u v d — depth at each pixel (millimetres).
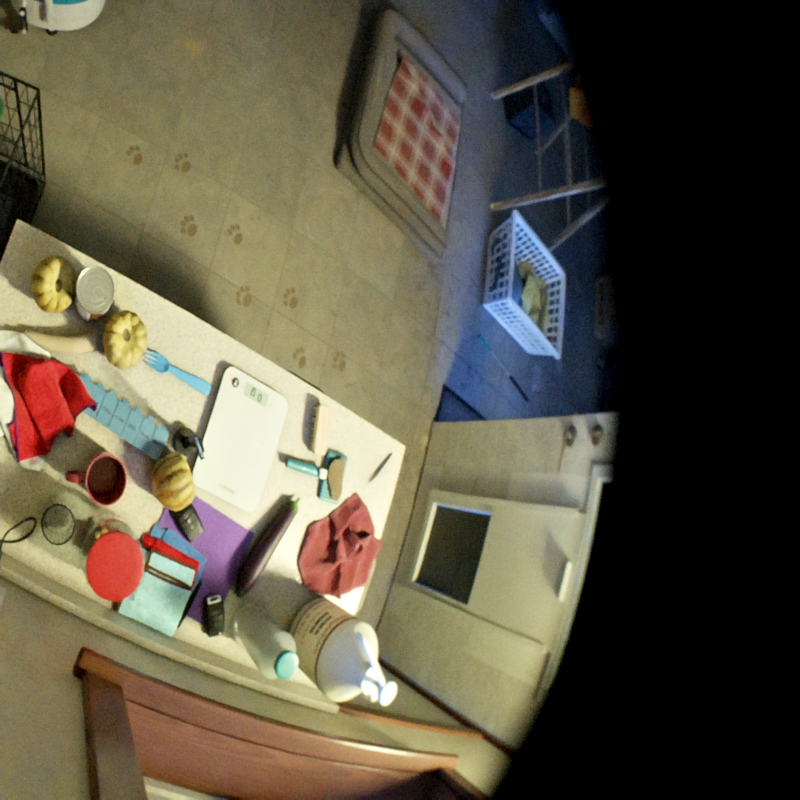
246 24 2144
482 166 2086
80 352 1085
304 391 1090
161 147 2082
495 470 1410
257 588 1049
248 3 2157
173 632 1013
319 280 2026
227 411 1070
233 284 2026
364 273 2029
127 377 1096
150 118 2095
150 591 1018
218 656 1025
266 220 2051
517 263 2006
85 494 1074
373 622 1877
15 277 1118
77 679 704
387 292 2020
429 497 1814
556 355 1712
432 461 1869
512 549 1168
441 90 2021
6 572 972
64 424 1054
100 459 1077
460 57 2155
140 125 2092
